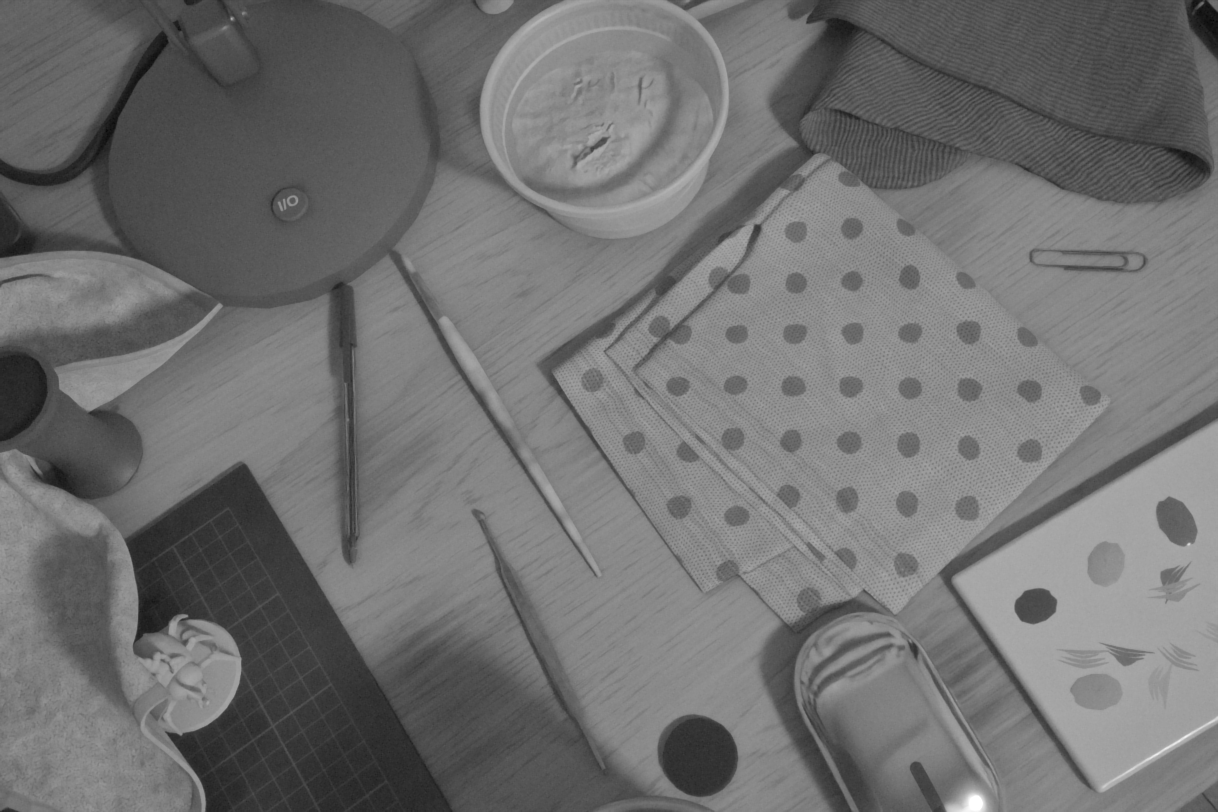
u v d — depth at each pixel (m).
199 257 0.671
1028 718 0.560
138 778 0.601
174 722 0.608
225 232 0.672
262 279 0.665
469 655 0.604
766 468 0.604
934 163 0.648
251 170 0.680
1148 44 0.641
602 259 0.662
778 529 0.597
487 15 0.721
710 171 0.669
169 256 0.677
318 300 0.677
